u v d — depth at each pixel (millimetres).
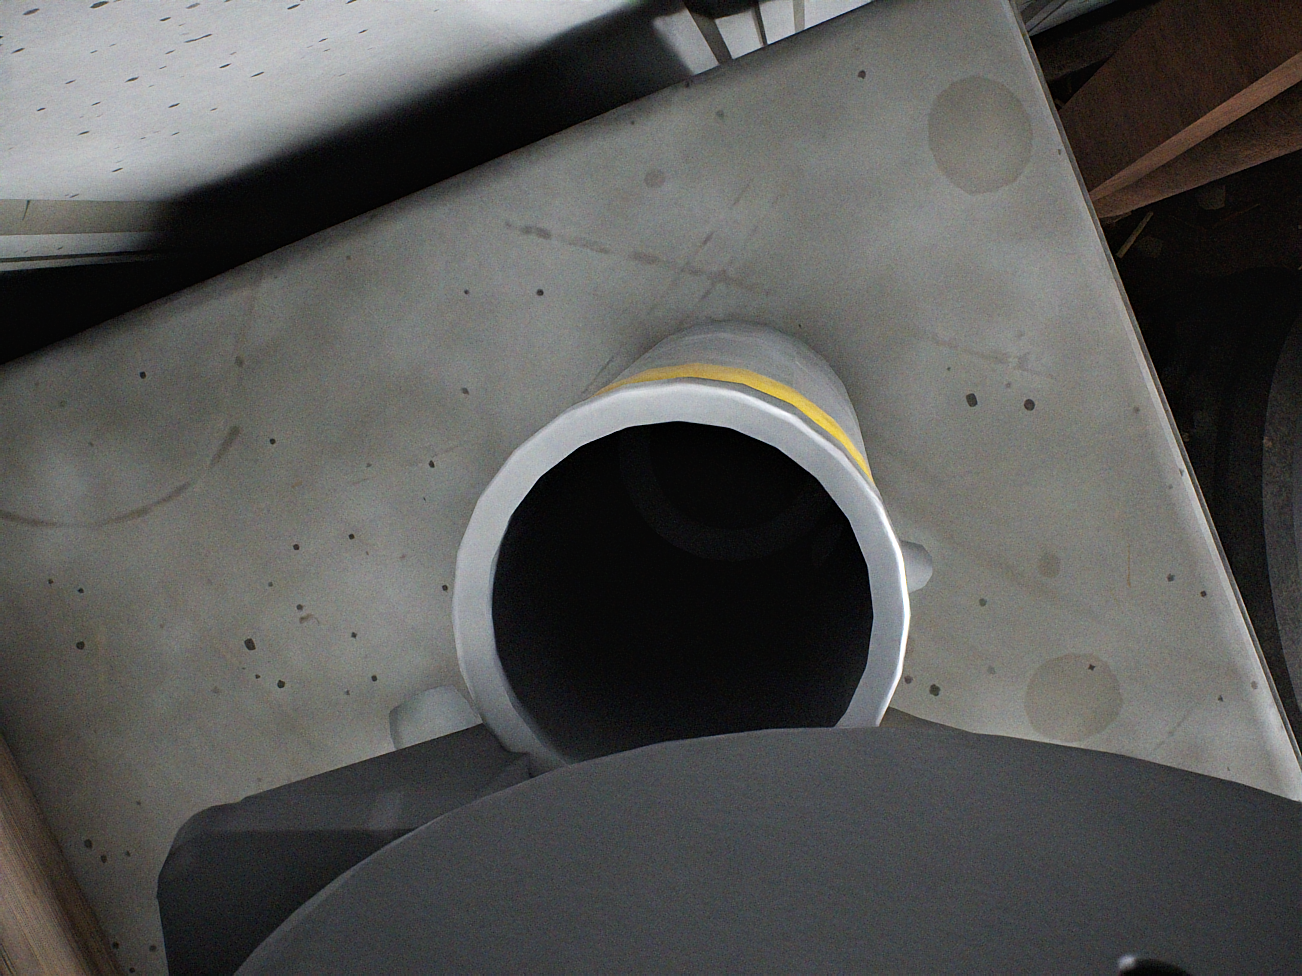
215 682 366
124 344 359
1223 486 978
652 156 349
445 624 362
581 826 75
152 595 365
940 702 358
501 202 351
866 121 345
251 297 357
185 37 230
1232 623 353
